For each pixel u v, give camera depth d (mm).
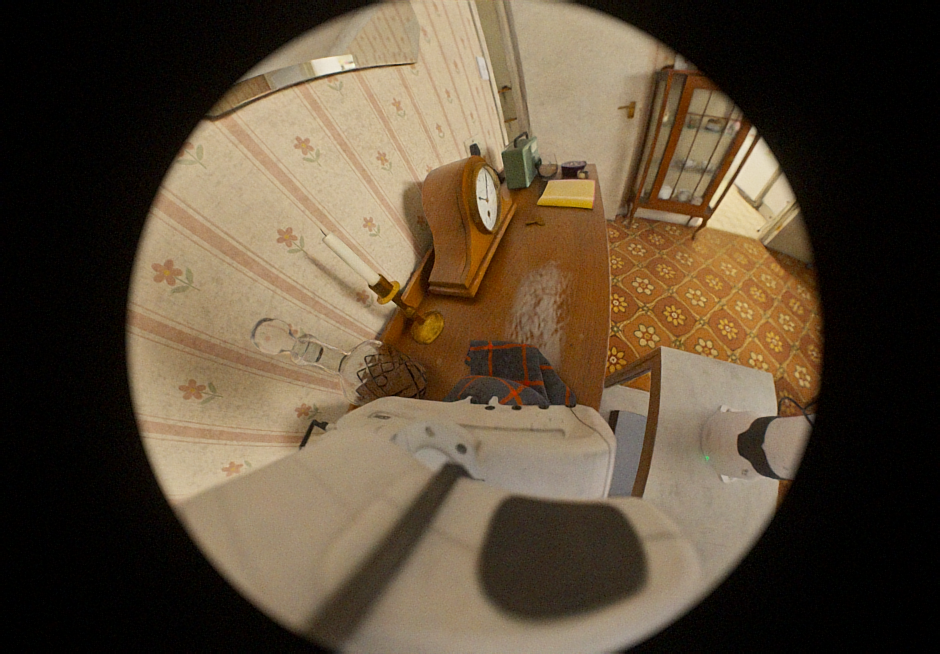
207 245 94
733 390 226
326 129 154
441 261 373
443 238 346
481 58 314
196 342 101
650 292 985
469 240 322
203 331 107
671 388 301
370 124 204
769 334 499
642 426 549
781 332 451
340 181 212
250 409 164
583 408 104
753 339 554
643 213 1243
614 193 1152
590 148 922
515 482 61
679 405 279
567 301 299
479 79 365
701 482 190
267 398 188
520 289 345
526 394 204
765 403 172
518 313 321
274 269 174
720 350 649
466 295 357
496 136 585
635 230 1248
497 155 639
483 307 355
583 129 820
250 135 84
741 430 151
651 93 460
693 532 150
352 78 135
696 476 200
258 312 167
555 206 442
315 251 220
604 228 346
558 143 985
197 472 86
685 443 241
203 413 106
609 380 669
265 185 127
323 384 278
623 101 547
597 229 351
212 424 115
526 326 305
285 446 212
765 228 620
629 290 1051
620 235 1281
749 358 538
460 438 77
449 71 265
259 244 147
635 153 860
